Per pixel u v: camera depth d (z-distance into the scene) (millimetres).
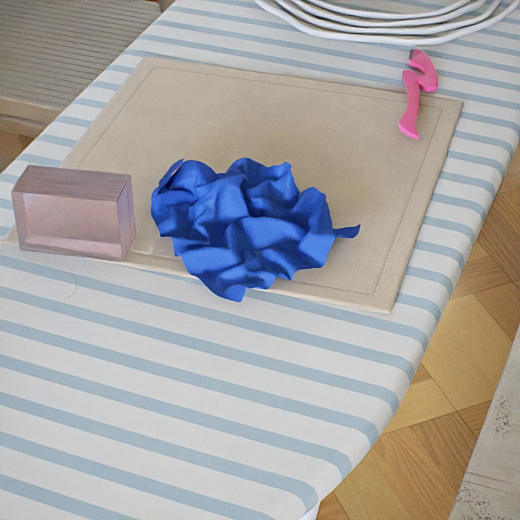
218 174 958
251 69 1094
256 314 839
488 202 944
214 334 824
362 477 1935
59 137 1014
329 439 748
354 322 831
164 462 736
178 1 1202
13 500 713
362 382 786
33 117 1303
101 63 1353
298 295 850
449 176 961
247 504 710
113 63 1111
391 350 809
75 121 1033
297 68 1094
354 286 857
